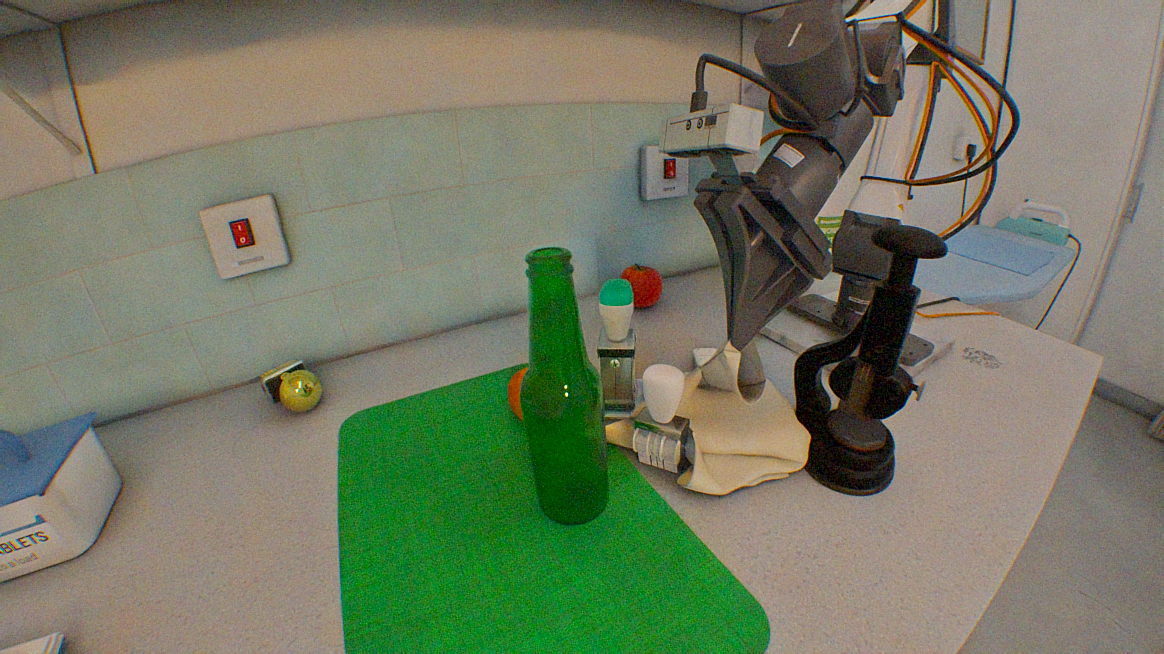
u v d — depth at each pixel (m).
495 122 0.534
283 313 0.487
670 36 0.608
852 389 0.307
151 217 0.367
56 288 0.327
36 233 0.299
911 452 0.338
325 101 0.429
